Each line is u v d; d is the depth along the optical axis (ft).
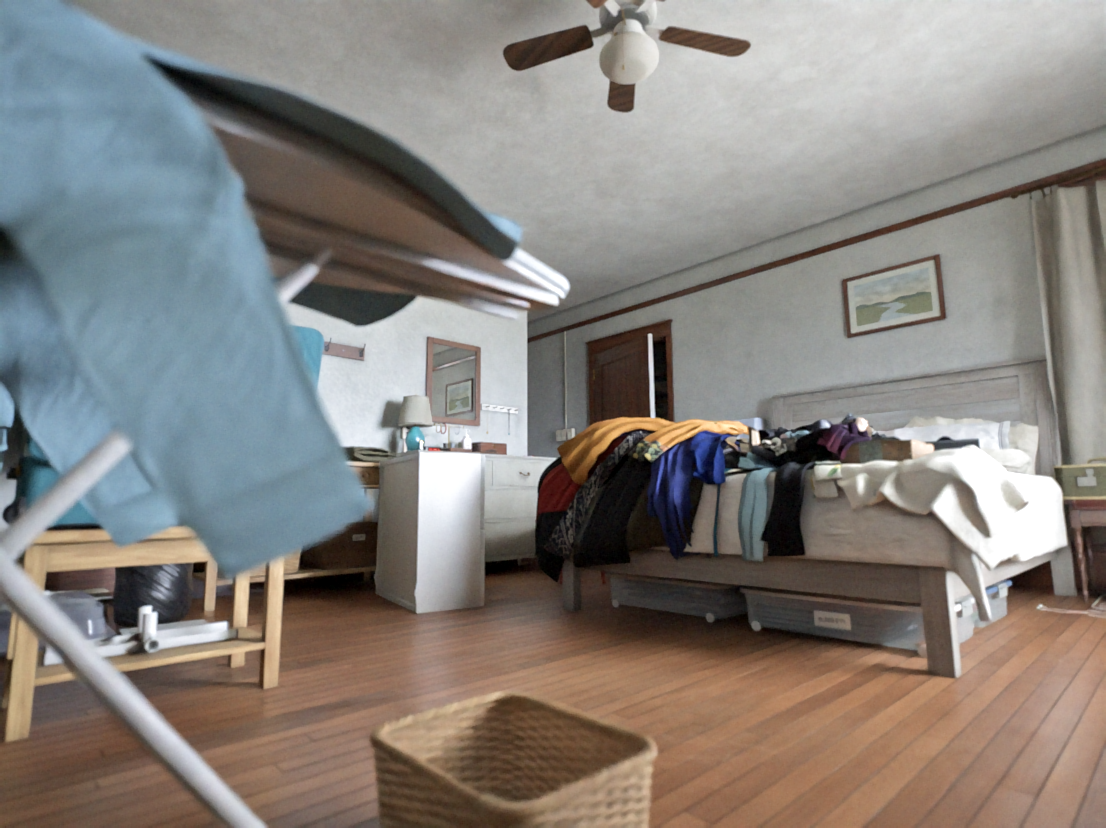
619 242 16.082
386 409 14.299
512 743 3.378
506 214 14.456
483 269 2.984
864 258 14.208
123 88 1.449
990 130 11.338
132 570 8.262
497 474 14.327
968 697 5.160
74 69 1.390
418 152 11.865
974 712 4.796
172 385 1.428
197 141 1.539
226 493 1.463
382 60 9.392
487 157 12.060
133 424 1.378
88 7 8.340
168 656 5.164
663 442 8.234
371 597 10.993
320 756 4.085
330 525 1.556
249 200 2.271
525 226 15.095
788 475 6.846
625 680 5.746
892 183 13.210
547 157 12.081
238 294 1.522
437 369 15.345
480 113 10.695
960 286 12.722
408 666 6.320
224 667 6.349
